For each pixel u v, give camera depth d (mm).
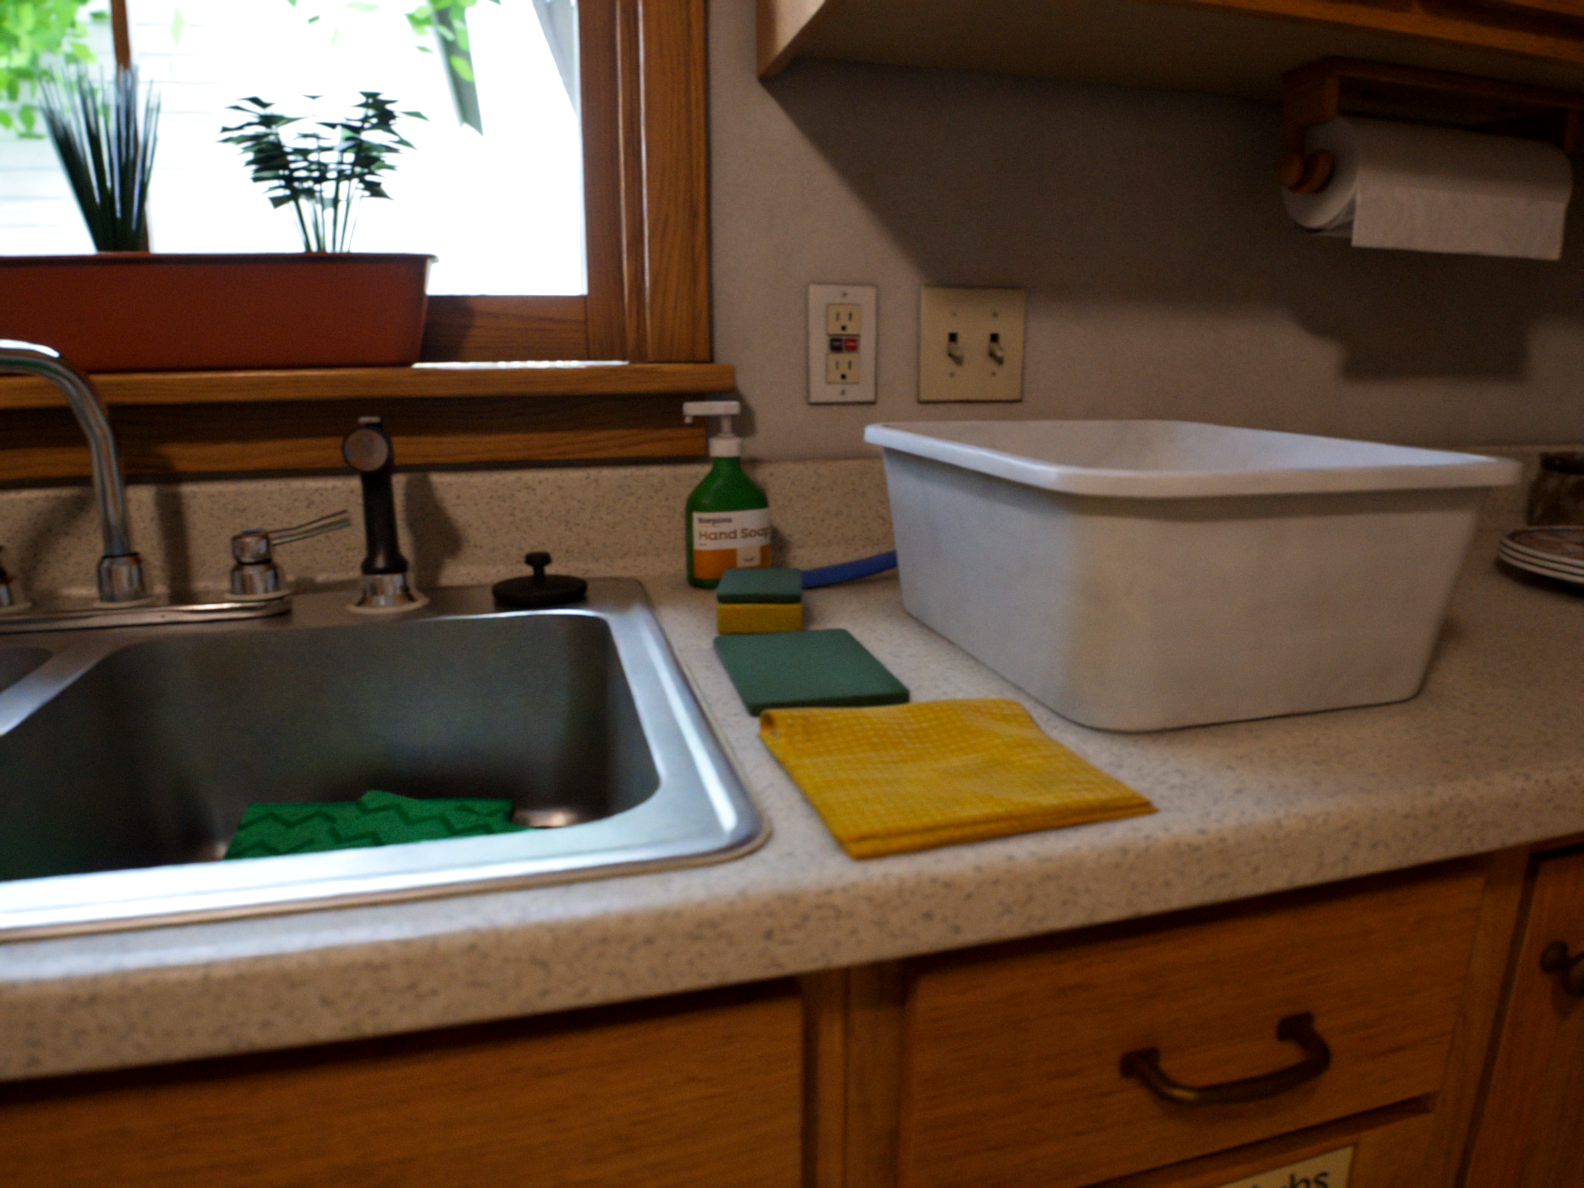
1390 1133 568
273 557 889
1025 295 1032
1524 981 595
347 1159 401
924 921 414
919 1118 472
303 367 848
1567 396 1261
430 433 906
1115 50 893
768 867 417
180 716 759
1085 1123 500
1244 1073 522
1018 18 810
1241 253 1091
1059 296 1047
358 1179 404
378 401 889
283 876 402
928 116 970
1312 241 1111
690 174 914
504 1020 420
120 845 685
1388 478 529
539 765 843
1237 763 521
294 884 394
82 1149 371
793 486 998
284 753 788
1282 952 509
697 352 948
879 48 898
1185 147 1046
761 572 827
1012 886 421
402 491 905
